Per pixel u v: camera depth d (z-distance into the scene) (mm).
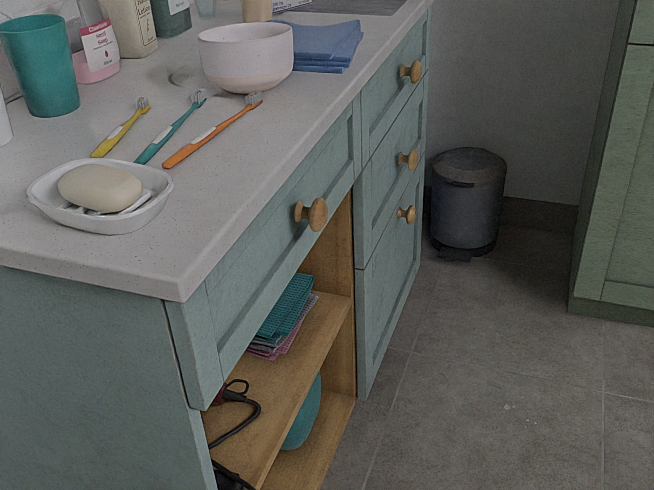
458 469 1269
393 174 1231
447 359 1520
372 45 935
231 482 790
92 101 802
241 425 892
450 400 1415
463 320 1630
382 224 1174
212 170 633
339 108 780
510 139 1832
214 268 576
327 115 743
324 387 1281
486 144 1865
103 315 573
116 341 588
